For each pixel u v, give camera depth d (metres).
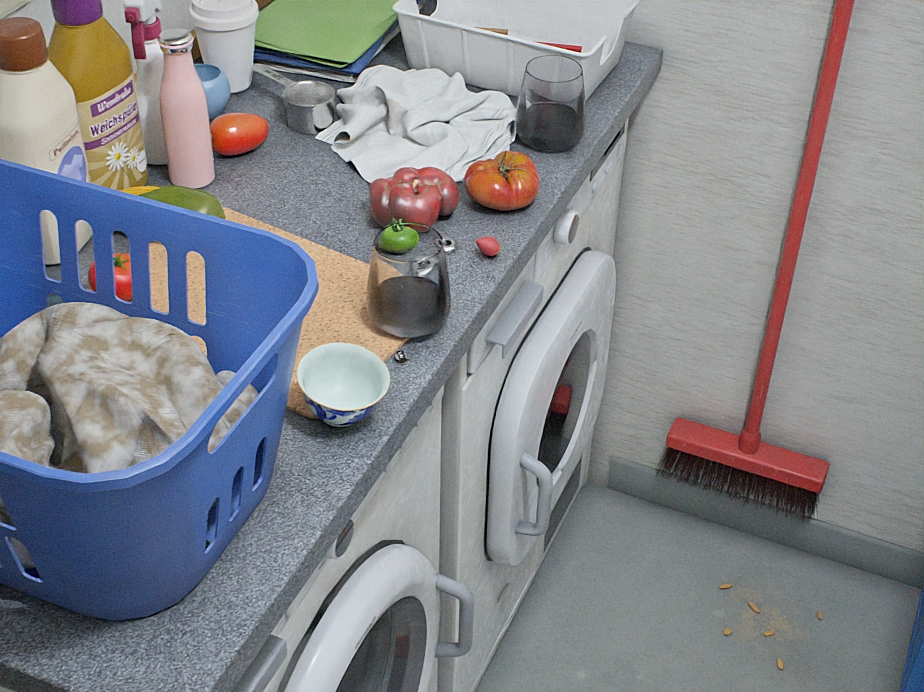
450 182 1.574
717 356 2.240
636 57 1.924
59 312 1.221
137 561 1.058
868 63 1.841
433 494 1.704
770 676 2.199
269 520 1.222
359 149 1.707
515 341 1.674
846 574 2.371
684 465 2.331
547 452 2.104
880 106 1.870
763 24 1.869
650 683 2.183
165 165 1.675
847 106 1.889
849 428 2.216
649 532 2.436
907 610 2.312
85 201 1.245
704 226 2.102
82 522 1.006
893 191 1.936
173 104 1.560
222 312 1.243
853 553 2.365
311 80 1.761
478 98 1.771
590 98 1.830
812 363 2.170
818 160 1.921
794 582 2.354
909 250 1.981
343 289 1.482
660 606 2.306
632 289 2.231
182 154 1.601
